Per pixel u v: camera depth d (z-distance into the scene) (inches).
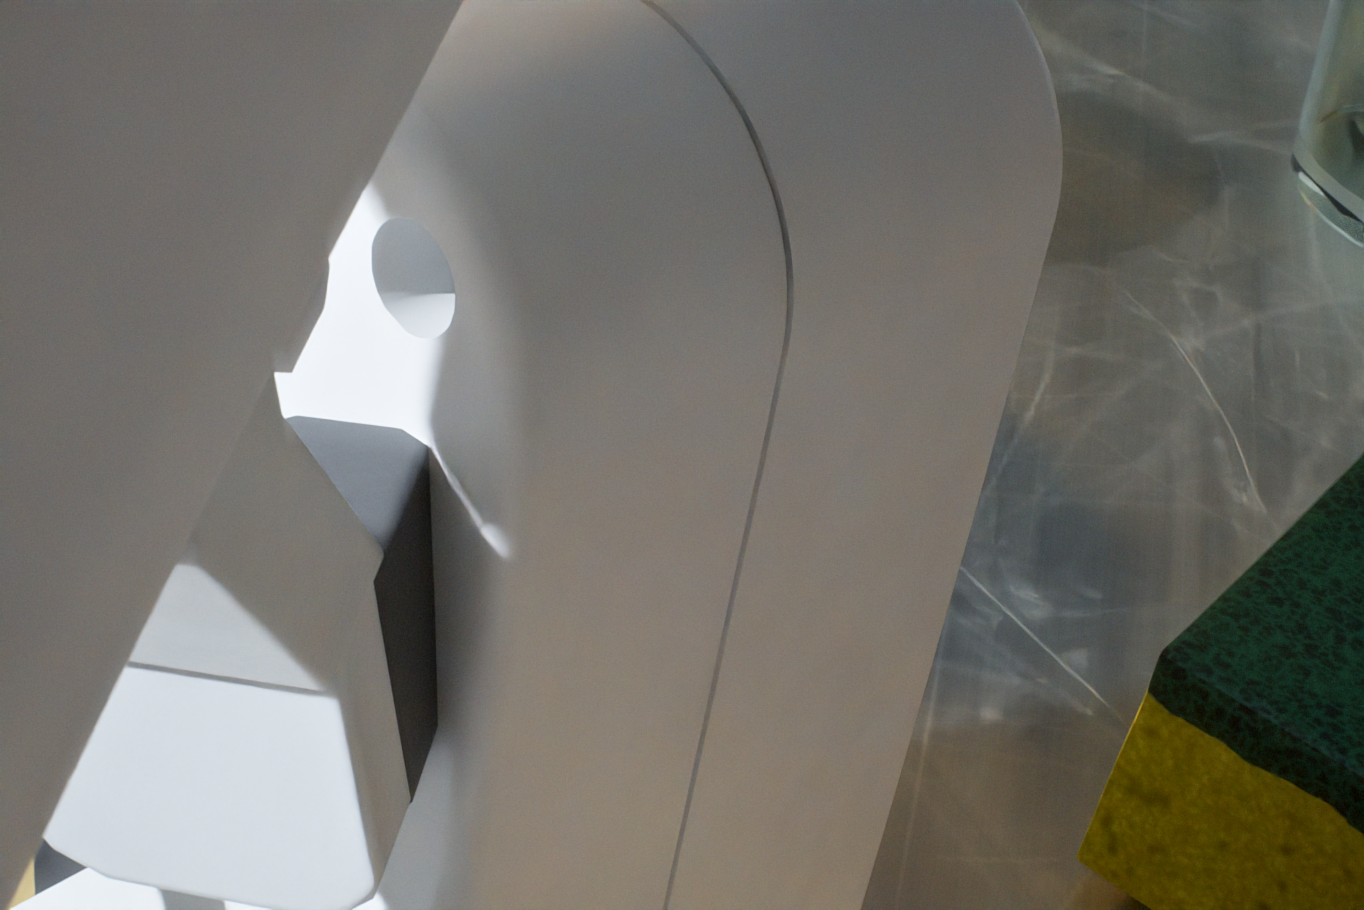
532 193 3.88
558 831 4.63
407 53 2.53
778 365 4.38
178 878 4.17
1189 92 16.55
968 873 9.63
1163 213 14.88
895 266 4.55
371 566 3.76
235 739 3.84
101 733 3.92
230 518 2.96
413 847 4.51
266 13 2.06
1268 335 13.79
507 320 3.82
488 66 4.00
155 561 2.02
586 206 3.94
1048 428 12.55
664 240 4.05
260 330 2.19
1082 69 16.55
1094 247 14.34
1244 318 13.91
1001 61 4.75
